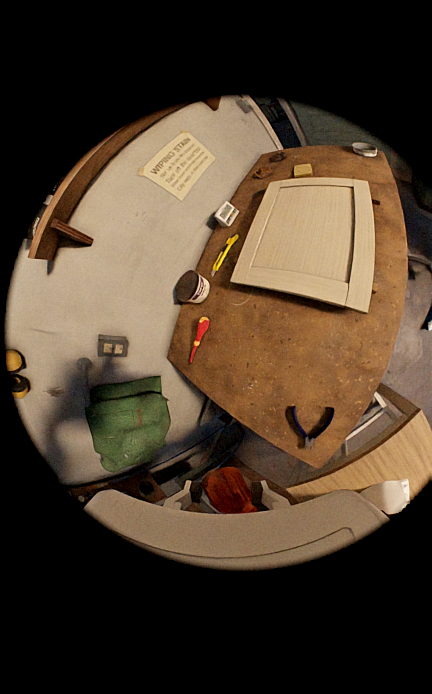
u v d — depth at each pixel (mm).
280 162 395
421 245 525
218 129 240
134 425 425
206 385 460
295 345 330
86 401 277
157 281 461
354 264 236
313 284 283
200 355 486
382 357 222
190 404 863
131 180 211
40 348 164
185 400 811
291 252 320
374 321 238
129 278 375
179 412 800
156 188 288
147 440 487
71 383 271
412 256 554
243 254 389
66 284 208
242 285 425
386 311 223
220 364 437
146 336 500
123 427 383
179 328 566
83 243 207
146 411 479
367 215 209
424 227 453
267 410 345
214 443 1400
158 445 542
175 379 696
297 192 317
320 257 282
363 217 215
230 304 440
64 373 247
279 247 338
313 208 291
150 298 464
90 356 329
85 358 310
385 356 218
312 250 293
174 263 485
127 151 126
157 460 743
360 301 229
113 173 153
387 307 222
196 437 1078
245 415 375
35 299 128
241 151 392
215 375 444
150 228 354
